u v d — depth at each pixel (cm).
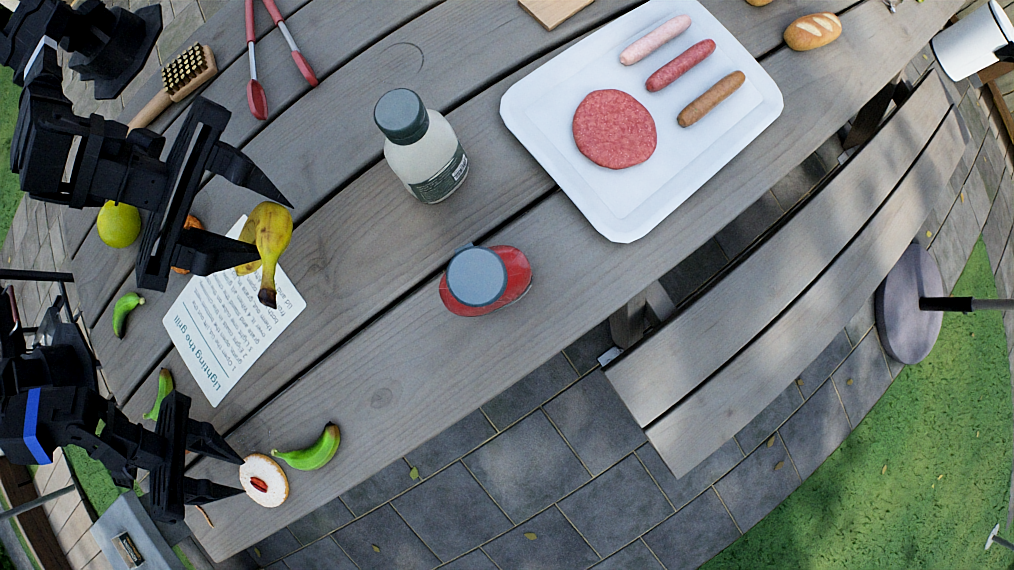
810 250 71.4
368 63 42.7
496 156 42.2
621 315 82.1
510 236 42.0
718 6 42.5
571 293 41.8
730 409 70.9
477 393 41.7
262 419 41.9
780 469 114.1
